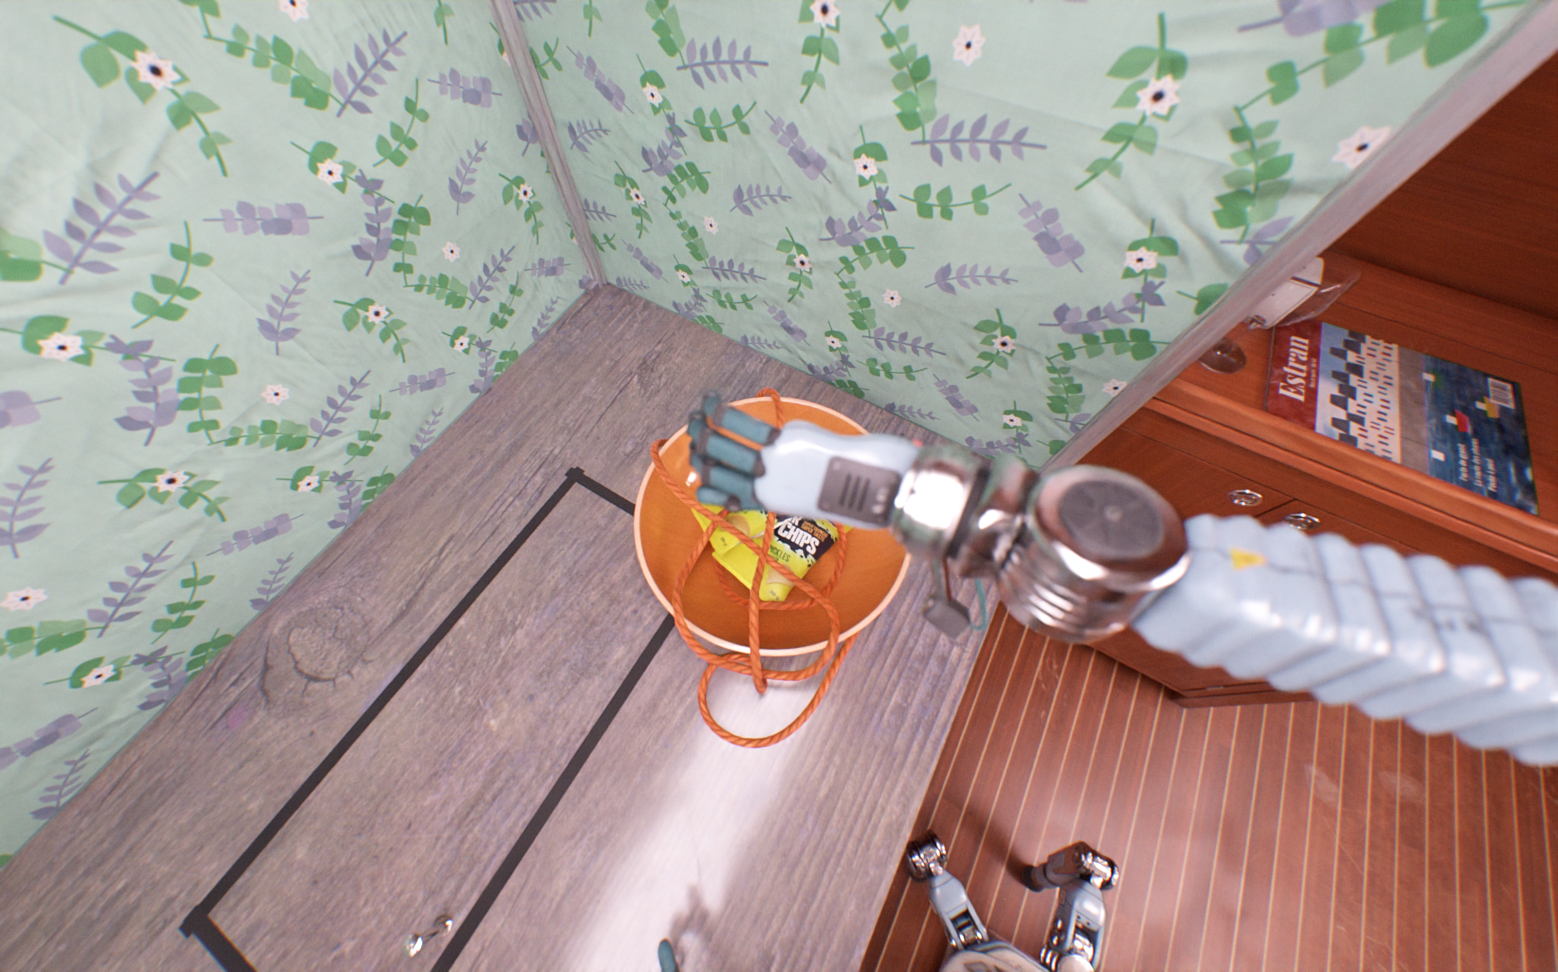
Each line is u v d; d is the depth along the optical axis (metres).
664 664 0.636
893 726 0.601
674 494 0.677
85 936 0.524
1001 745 1.299
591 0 0.528
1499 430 0.643
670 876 0.540
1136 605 0.229
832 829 0.556
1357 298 0.754
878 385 0.763
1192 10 0.322
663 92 0.568
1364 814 1.222
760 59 0.485
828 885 0.534
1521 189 0.658
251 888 0.540
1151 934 1.128
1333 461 0.617
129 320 0.446
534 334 0.866
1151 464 0.778
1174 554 0.220
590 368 0.849
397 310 0.645
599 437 0.788
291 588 0.687
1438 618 0.202
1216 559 0.222
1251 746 1.290
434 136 0.590
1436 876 1.167
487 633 0.656
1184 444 0.721
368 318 0.619
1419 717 0.217
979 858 1.194
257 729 0.609
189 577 0.579
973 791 1.255
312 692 0.627
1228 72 0.334
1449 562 0.656
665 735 0.600
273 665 0.642
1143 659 1.247
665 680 0.628
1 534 0.438
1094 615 0.237
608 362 0.855
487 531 0.720
